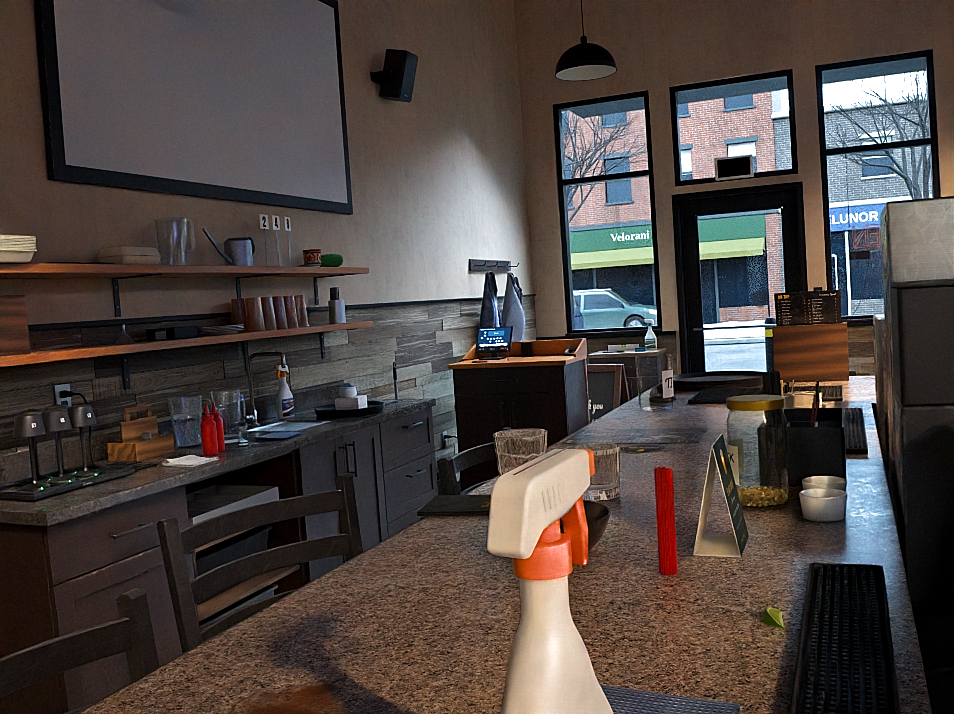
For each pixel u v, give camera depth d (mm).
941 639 1078
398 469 4510
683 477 1674
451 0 6837
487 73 7482
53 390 3264
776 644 868
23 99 3187
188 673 896
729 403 1406
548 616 480
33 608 2572
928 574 1254
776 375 1550
